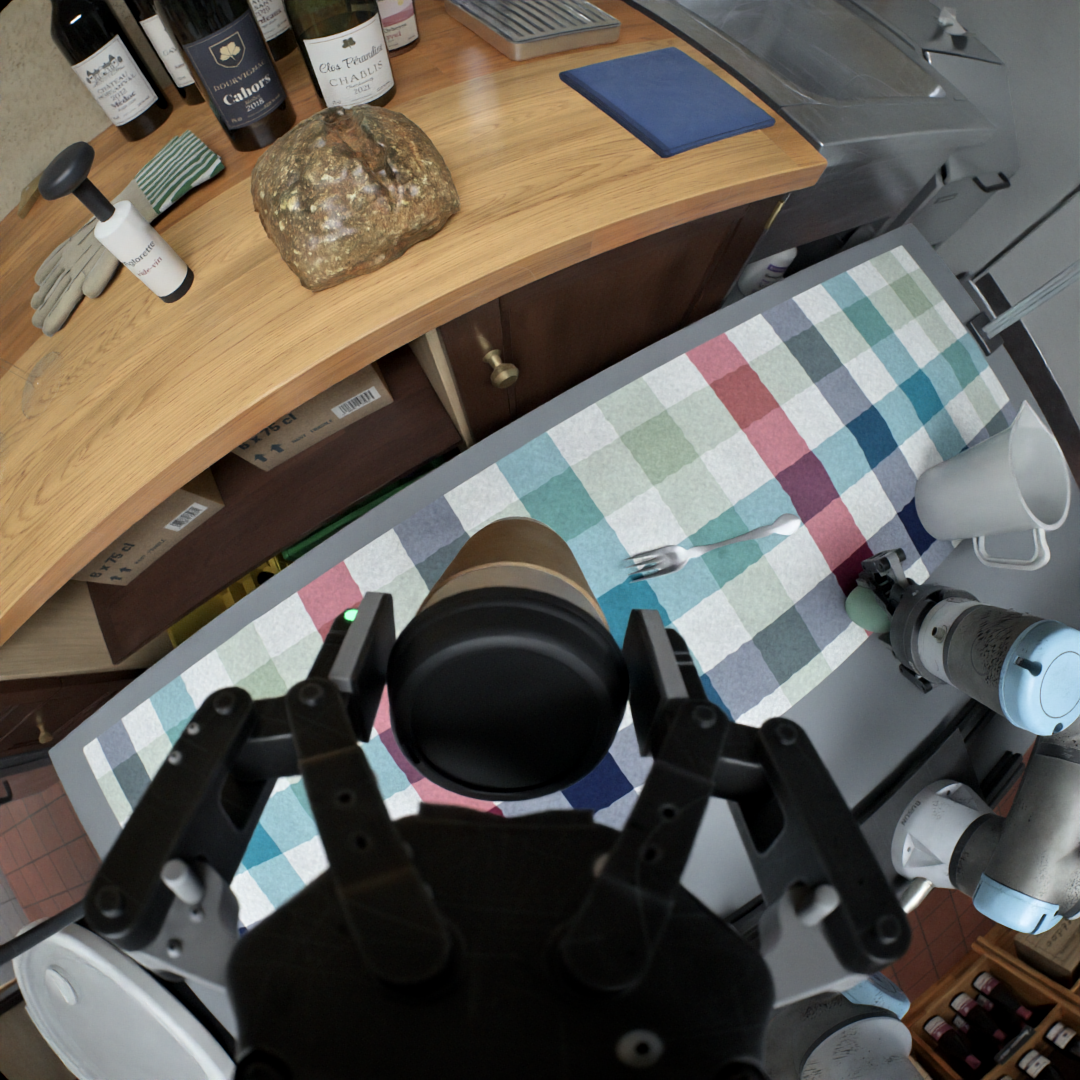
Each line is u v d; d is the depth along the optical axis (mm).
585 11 369
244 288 333
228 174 353
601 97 362
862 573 456
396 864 63
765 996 51
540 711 122
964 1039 843
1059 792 179
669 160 363
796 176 383
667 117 360
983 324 553
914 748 476
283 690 462
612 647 126
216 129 365
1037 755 211
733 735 104
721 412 520
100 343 325
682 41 400
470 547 171
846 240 924
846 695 484
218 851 72
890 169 532
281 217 276
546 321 517
